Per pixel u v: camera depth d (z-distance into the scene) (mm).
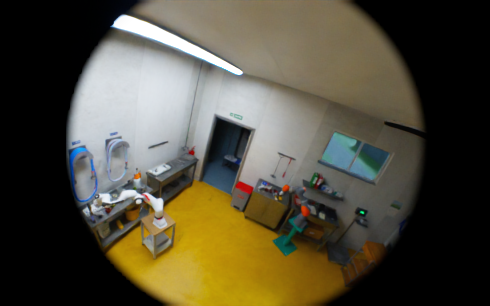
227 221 3554
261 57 1316
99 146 1908
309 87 2243
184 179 4005
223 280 2340
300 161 3564
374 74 721
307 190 3684
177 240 2754
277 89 3325
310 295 2378
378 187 3166
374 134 2958
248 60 1664
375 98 1250
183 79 2998
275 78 2560
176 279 2127
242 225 3573
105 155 2040
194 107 3720
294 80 2062
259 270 2671
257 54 1249
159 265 2233
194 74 3241
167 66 2505
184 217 3288
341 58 706
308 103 3211
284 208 3327
